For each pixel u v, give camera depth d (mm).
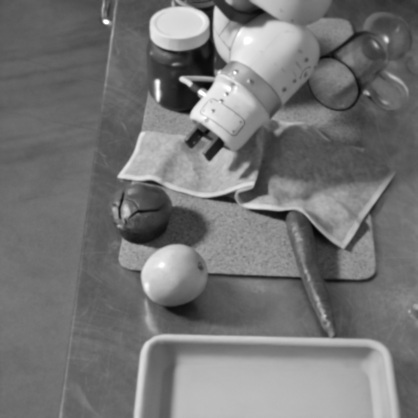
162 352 875
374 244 996
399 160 1098
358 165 1070
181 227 1008
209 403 842
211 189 1042
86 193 2376
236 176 1031
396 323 916
